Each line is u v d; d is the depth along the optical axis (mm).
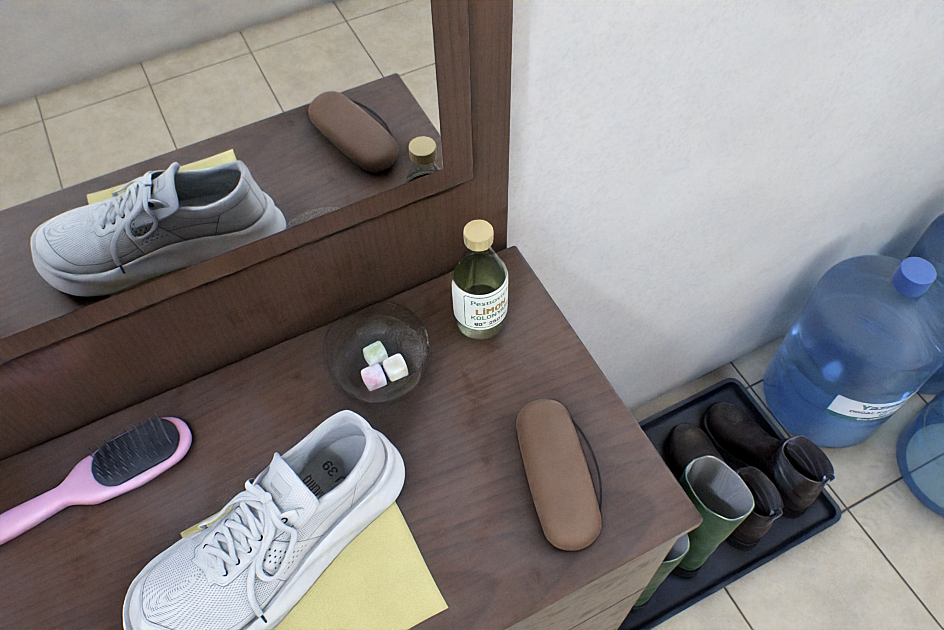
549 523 751
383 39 631
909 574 1583
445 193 841
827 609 1550
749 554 1608
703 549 1433
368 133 701
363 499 750
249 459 828
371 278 896
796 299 1736
